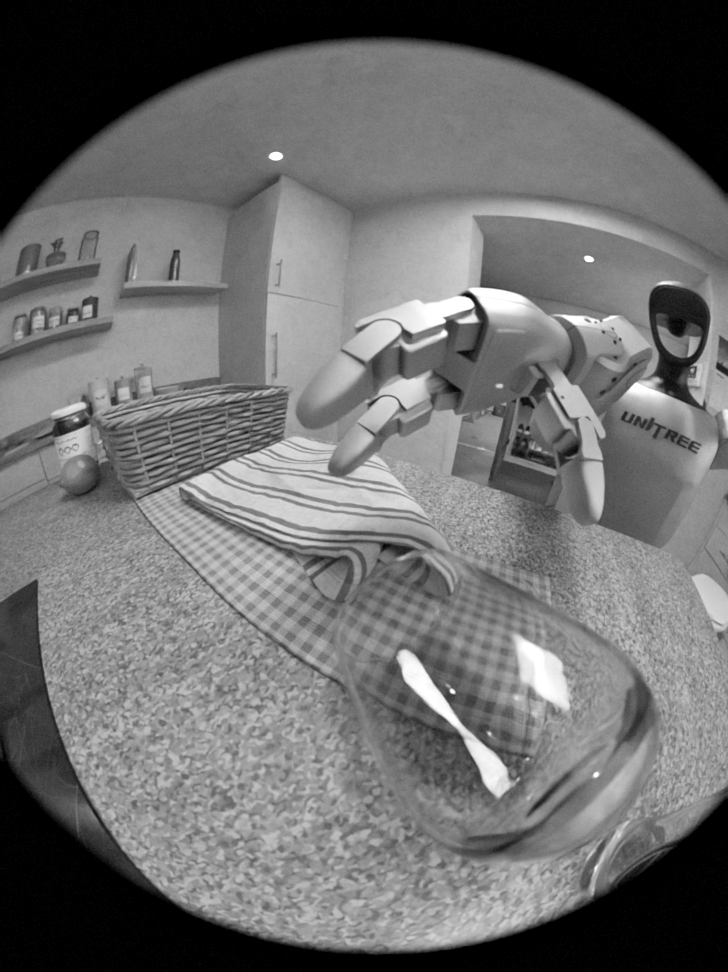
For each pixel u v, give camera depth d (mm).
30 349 410
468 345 120
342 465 150
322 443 405
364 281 1447
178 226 777
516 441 3391
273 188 770
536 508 305
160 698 83
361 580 165
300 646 132
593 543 241
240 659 118
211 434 307
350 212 1205
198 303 1201
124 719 63
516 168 516
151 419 221
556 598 173
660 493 255
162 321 1063
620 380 147
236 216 962
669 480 238
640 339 119
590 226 625
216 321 1370
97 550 159
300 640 135
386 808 60
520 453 3506
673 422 220
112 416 292
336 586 161
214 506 227
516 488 2656
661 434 237
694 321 146
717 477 694
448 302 105
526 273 1826
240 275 1132
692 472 208
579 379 136
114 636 102
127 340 930
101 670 79
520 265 1694
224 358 1468
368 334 99
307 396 94
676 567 194
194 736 73
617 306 1663
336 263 1338
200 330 1306
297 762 76
